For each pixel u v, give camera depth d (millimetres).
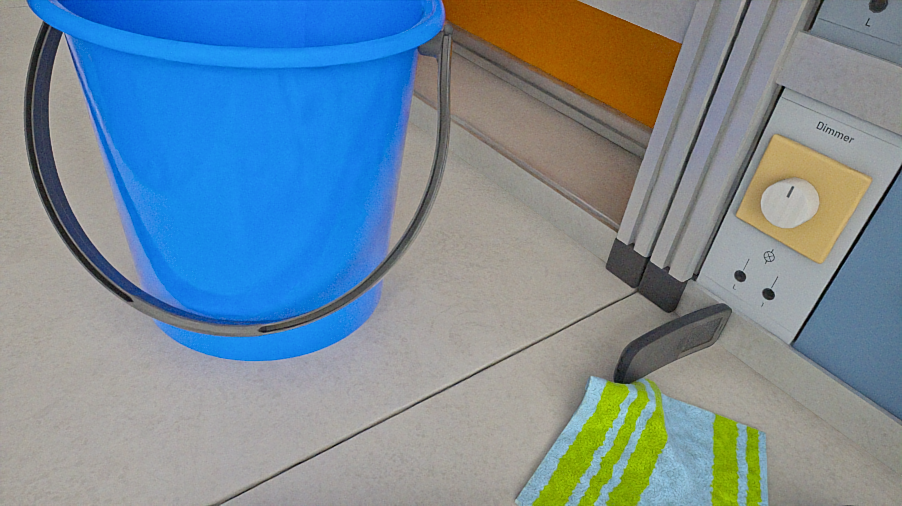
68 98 840
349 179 445
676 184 589
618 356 579
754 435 519
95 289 564
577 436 496
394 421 491
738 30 507
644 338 527
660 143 585
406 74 444
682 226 600
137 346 518
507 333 585
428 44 439
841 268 507
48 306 541
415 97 886
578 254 700
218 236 436
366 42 376
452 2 1154
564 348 579
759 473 488
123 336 525
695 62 540
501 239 705
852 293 506
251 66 347
